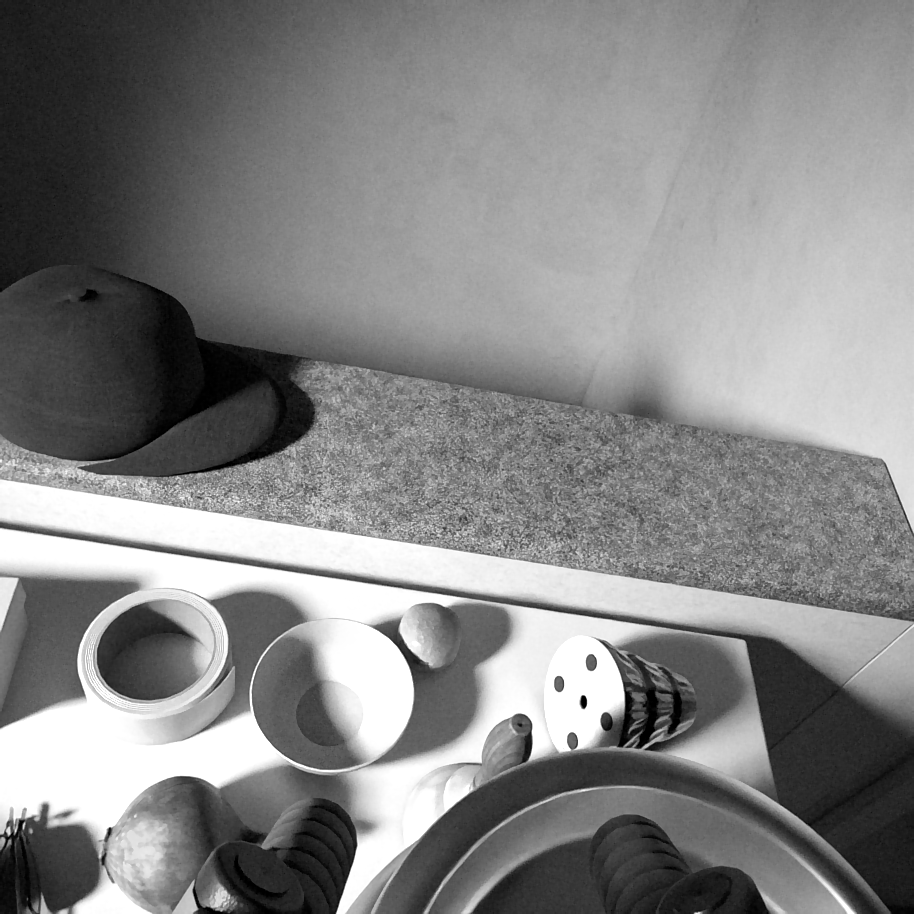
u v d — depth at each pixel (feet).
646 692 1.864
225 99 5.052
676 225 5.090
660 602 2.340
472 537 2.111
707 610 2.358
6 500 2.150
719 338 4.121
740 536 2.277
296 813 0.478
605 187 5.349
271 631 2.038
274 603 2.090
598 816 0.966
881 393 2.702
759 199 3.923
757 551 2.252
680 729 1.952
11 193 5.608
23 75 5.008
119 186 5.526
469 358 6.471
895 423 2.602
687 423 4.356
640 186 5.331
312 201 5.533
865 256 2.933
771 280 3.649
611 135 5.092
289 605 2.094
